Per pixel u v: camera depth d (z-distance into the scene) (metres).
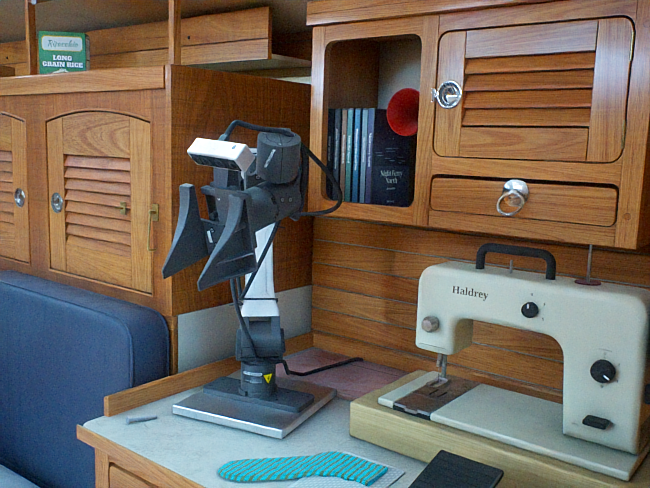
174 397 1.237
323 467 0.963
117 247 1.371
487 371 1.338
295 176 0.895
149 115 1.256
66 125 1.432
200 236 0.877
